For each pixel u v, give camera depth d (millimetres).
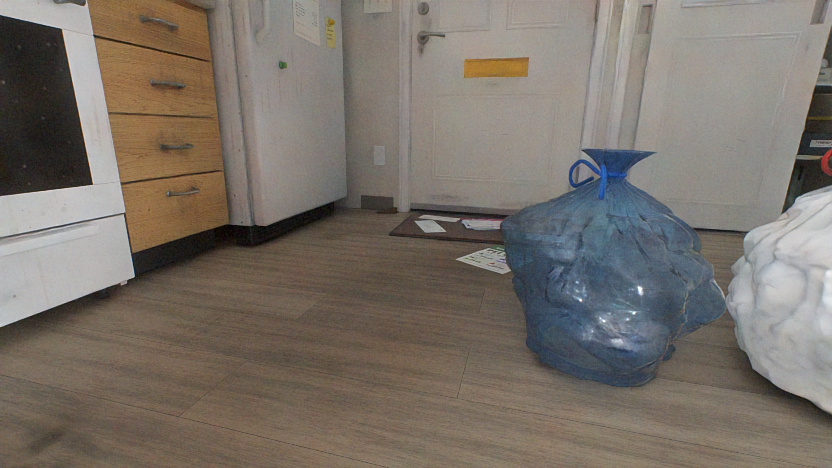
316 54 1798
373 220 2120
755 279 744
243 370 798
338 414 680
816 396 687
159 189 1228
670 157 1960
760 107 1818
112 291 1166
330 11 1889
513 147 2115
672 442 632
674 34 1836
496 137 2125
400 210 2357
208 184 1418
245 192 1527
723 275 1383
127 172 1125
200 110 1357
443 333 956
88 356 839
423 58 2125
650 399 733
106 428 642
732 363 853
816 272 650
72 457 586
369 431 643
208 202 1424
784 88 1778
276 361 831
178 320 999
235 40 1397
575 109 1992
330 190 2038
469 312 1068
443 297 1161
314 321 1004
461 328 981
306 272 1343
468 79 2091
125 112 1106
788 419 689
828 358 631
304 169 1778
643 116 1948
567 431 651
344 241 1718
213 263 1416
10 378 764
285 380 769
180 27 1255
